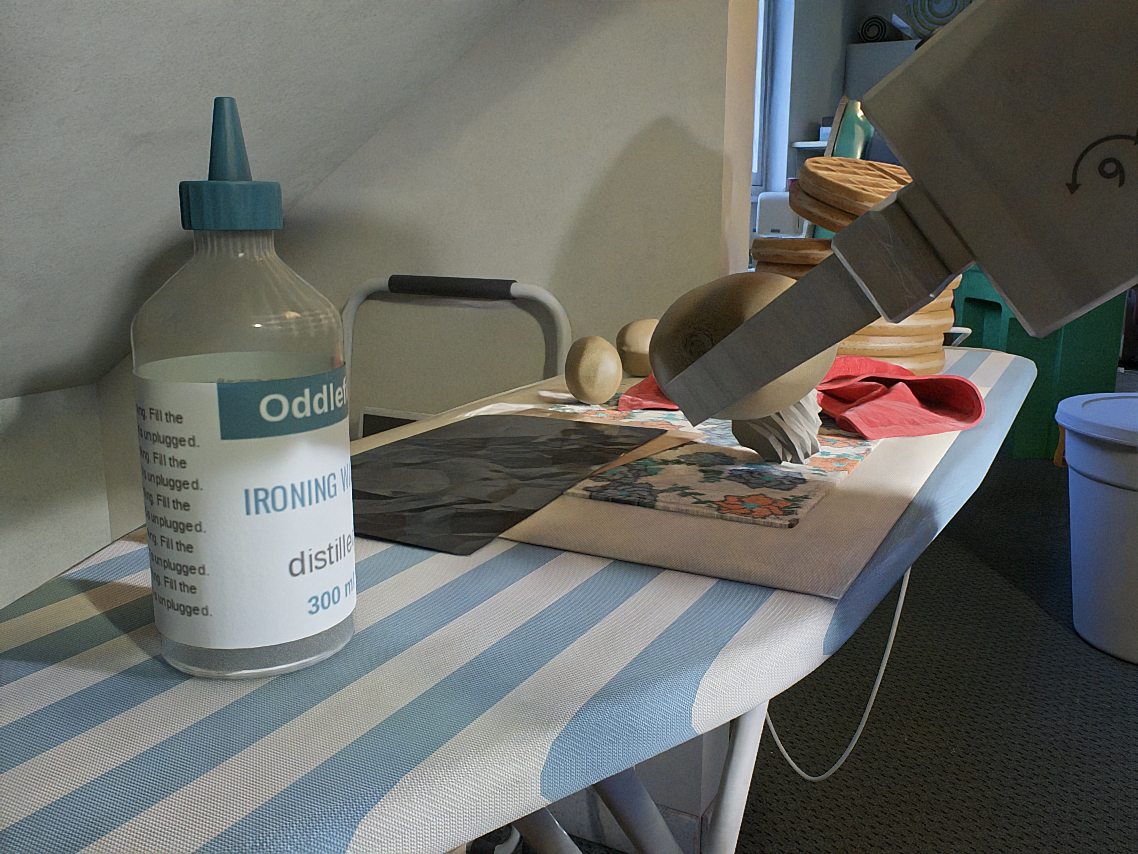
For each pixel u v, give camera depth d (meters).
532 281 1.481
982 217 0.191
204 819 0.237
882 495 0.500
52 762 0.261
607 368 0.688
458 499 0.480
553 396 0.754
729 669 0.322
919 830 1.641
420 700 0.295
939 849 1.592
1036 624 2.453
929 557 2.917
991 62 0.180
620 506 0.480
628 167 1.377
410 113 1.526
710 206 1.333
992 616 2.499
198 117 1.266
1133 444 2.081
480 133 1.476
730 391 0.244
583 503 0.484
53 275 1.469
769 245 0.858
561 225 1.442
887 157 4.689
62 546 1.957
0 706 0.290
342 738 0.273
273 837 0.232
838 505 0.483
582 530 0.444
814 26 4.208
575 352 0.694
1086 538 2.272
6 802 0.243
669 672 0.313
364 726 0.280
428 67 1.446
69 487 1.957
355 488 0.499
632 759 0.298
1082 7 0.169
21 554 1.883
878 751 1.878
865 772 1.808
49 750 0.267
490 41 1.440
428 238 1.553
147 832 0.232
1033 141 0.181
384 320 1.622
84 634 0.338
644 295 1.402
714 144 1.315
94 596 0.371
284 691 0.300
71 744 0.270
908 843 1.607
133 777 0.254
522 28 1.413
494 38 1.436
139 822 0.236
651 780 1.546
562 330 1.436
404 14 1.281
